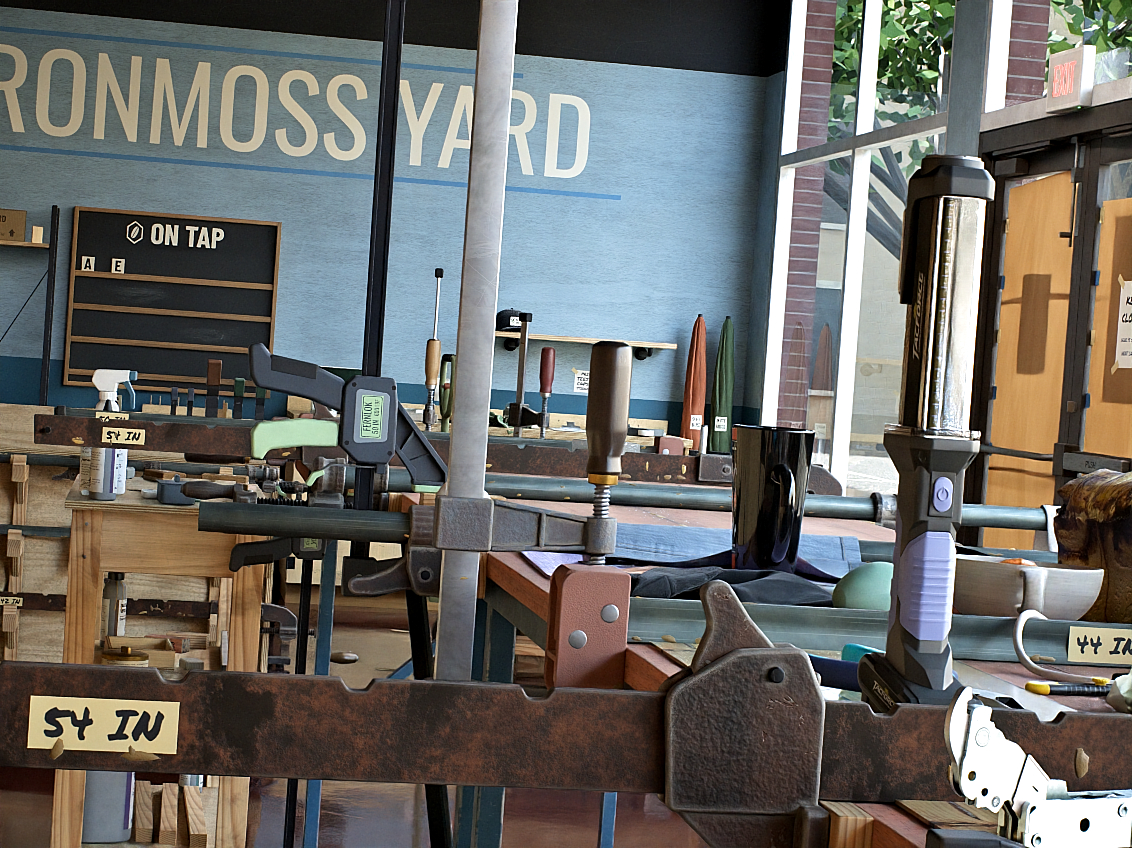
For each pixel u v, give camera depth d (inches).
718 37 485.85
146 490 211.27
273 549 170.45
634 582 84.54
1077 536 88.78
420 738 46.85
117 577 229.21
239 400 292.48
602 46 481.91
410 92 475.75
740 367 489.37
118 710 45.83
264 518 100.19
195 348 469.54
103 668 45.77
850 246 424.14
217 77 469.29
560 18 480.24
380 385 125.09
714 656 47.77
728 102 486.73
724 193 487.35
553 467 166.37
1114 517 86.71
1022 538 340.19
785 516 92.65
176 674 215.04
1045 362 335.82
